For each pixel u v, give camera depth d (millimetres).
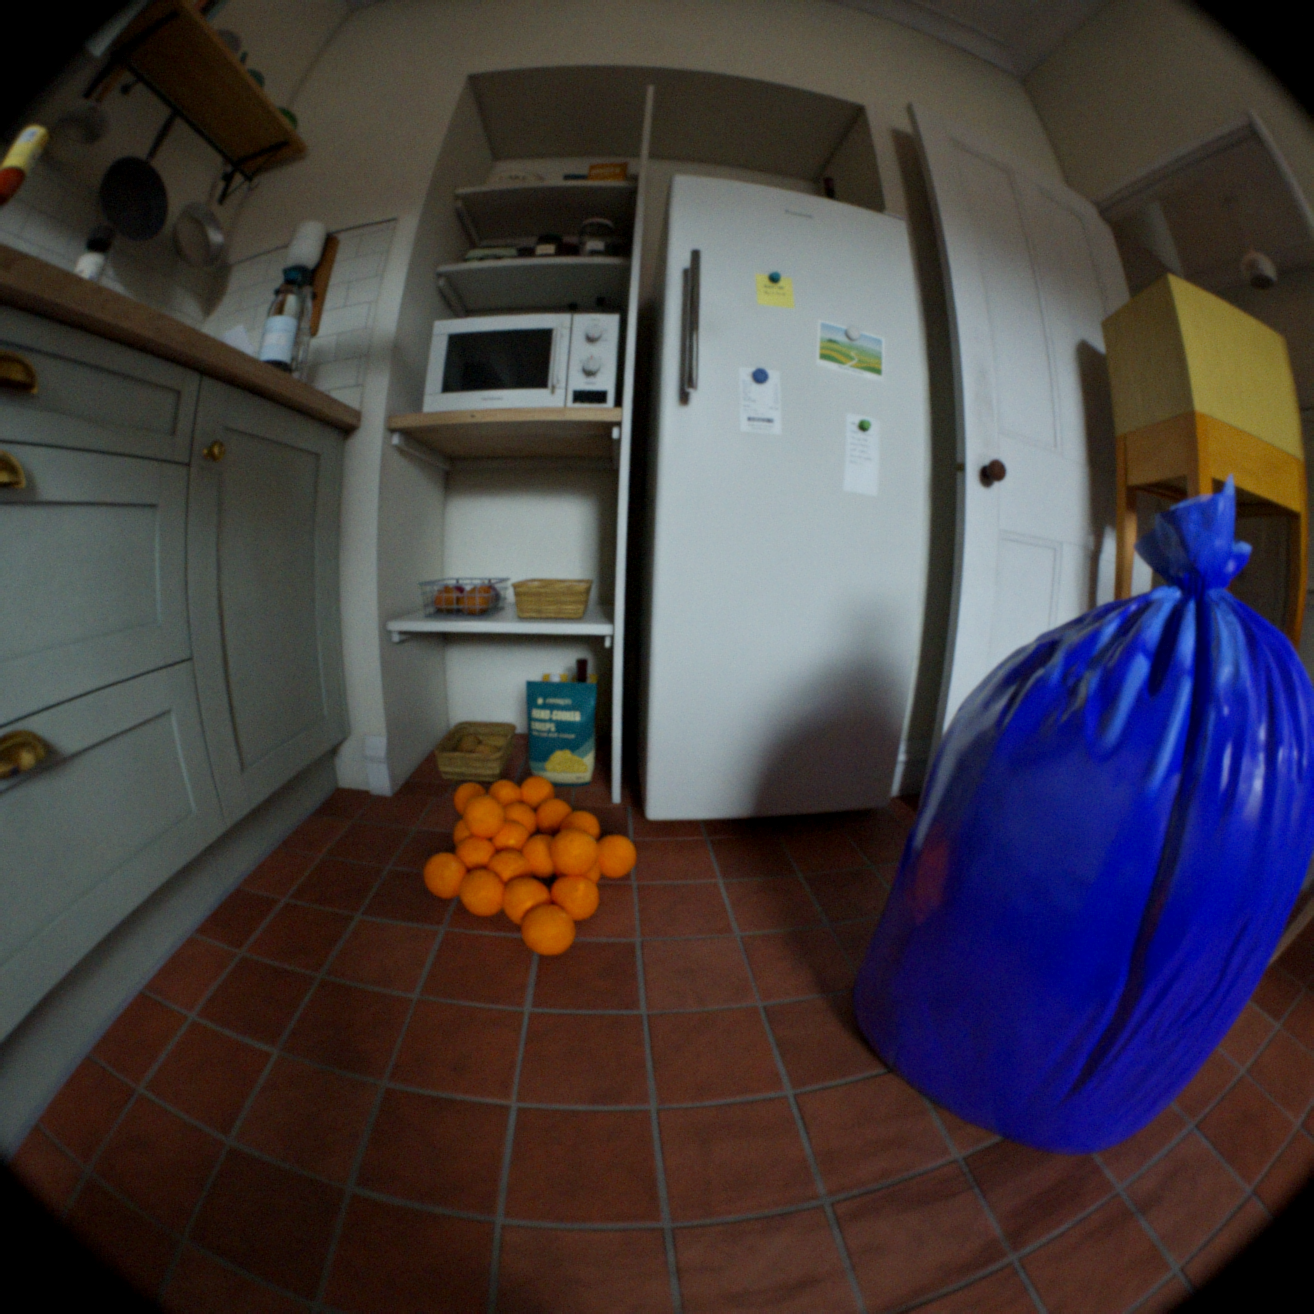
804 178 1314
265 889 667
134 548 414
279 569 784
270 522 738
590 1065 468
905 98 850
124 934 352
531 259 1074
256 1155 217
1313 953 251
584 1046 498
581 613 1201
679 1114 402
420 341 1075
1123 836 264
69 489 280
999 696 417
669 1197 292
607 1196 290
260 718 731
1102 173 744
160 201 423
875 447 908
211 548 574
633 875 896
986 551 986
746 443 889
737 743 991
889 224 813
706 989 610
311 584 907
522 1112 387
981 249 862
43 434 220
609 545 1532
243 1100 277
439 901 754
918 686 1187
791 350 861
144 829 413
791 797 1025
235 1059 326
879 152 904
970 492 955
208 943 493
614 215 1199
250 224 780
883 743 1023
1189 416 600
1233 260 1085
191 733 535
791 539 928
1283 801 168
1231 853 190
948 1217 215
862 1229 229
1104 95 503
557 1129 370
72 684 310
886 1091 405
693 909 798
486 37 706
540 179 1075
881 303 852
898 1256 186
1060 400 951
